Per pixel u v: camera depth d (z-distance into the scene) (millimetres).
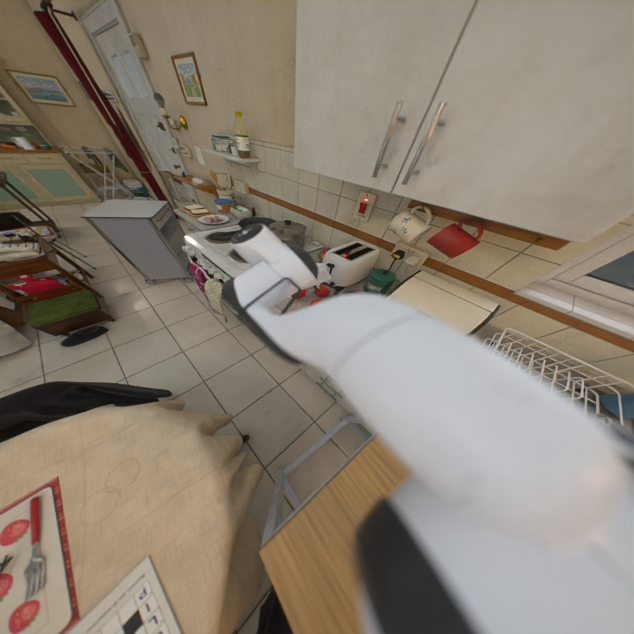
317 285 586
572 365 679
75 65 1722
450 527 100
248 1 713
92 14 1436
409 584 87
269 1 670
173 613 352
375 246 961
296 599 342
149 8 1053
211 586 377
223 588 383
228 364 1418
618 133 260
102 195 3727
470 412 84
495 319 778
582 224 325
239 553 511
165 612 351
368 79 400
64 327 1389
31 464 481
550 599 77
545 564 84
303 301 807
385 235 889
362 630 326
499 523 73
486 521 75
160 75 1343
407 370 105
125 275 2055
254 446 1076
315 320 170
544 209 343
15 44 2359
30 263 1339
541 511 67
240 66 890
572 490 66
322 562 373
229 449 616
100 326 1482
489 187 373
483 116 328
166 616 348
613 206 295
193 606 360
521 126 308
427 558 92
